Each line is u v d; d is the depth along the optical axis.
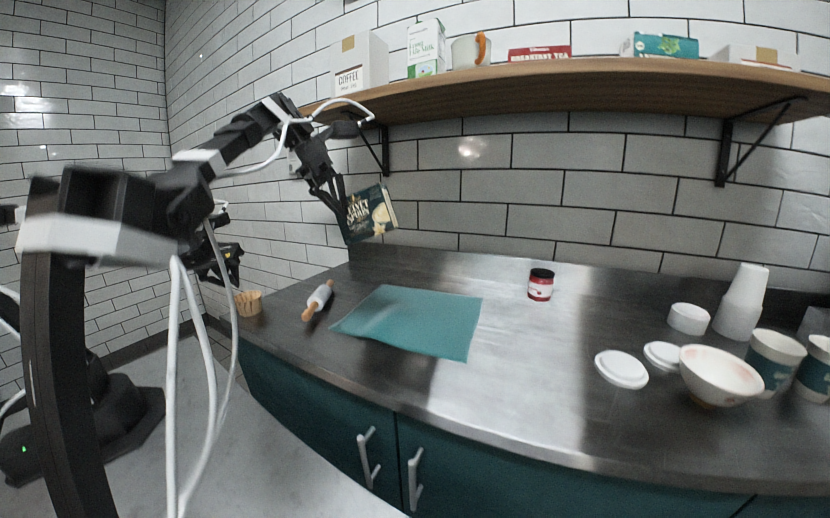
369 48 0.563
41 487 0.162
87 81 0.975
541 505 0.291
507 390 0.340
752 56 0.251
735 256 0.466
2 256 0.719
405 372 0.384
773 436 0.178
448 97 0.522
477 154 0.699
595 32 0.480
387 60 0.637
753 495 0.156
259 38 0.922
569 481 0.259
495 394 0.334
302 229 1.102
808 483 0.113
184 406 0.383
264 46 0.921
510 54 0.461
